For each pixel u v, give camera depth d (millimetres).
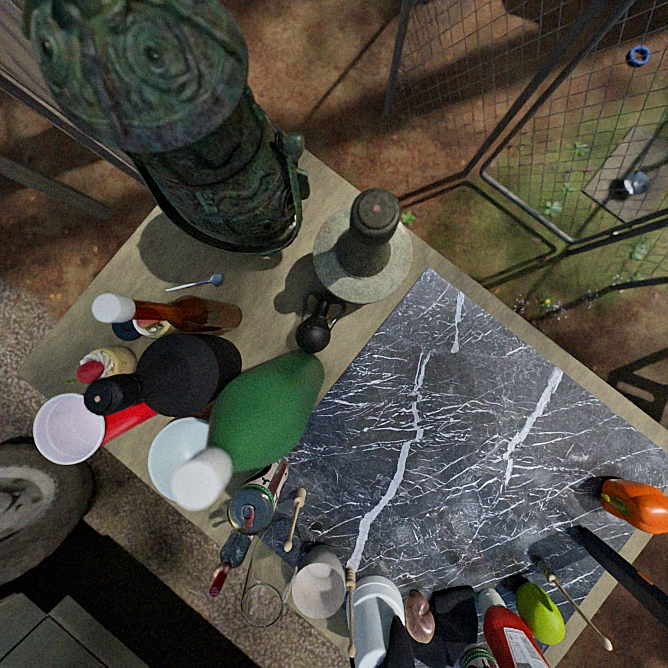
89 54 151
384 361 443
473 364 441
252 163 261
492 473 433
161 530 1445
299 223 348
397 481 434
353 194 459
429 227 1507
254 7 1575
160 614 1426
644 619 1404
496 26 1557
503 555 428
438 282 448
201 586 1430
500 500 431
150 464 379
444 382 441
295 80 1552
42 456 1331
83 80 163
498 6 1562
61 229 1524
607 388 441
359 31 1563
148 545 1442
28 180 1135
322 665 1407
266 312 451
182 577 1433
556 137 1524
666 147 1506
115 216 1525
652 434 437
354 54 1556
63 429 311
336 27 1565
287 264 455
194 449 433
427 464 435
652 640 1399
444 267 452
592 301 1481
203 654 1415
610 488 408
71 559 1442
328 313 450
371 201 204
